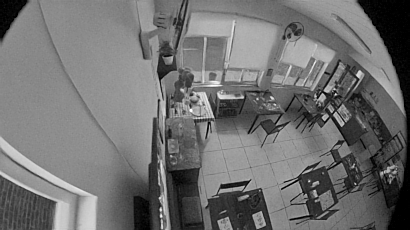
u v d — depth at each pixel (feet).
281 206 7.179
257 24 5.585
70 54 0.624
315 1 1.373
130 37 1.918
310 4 1.847
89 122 0.954
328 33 5.069
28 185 0.414
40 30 0.289
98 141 1.082
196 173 6.536
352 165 5.896
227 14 5.184
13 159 0.321
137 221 1.529
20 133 0.307
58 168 0.562
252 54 7.308
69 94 0.688
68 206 0.744
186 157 6.100
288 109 12.446
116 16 1.232
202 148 9.720
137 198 1.711
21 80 0.277
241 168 8.836
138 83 2.560
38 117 0.427
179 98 8.681
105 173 1.133
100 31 0.959
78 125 0.804
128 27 1.752
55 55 0.482
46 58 0.414
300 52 6.869
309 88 10.348
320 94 10.454
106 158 1.196
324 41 5.747
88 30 0.760
